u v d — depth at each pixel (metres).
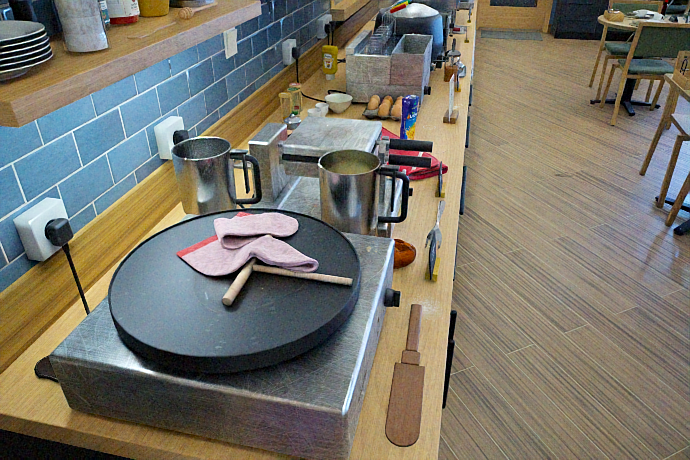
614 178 3.530
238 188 1.456
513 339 2.213
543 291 2.490
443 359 0.899
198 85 1.437
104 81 0.744
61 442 0.810
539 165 3.714
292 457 0.740
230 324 0.734
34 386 0.852
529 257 2.734
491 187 3.423
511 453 1.750
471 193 3.352
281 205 1.279
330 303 0.772
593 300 2.431
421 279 1.094
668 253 2.760
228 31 1.569
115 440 0.769
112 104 1.093
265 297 0.785
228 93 1.628
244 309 0.761
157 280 0.822
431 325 0.973
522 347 2.173
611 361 2.103
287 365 0.715
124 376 0.715
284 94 1.853
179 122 1.301
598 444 1.778
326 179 1.003
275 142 1.260
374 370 0.879
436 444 0.757
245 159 1.085
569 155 3.863
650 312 2.357
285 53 2.054
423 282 1.086
